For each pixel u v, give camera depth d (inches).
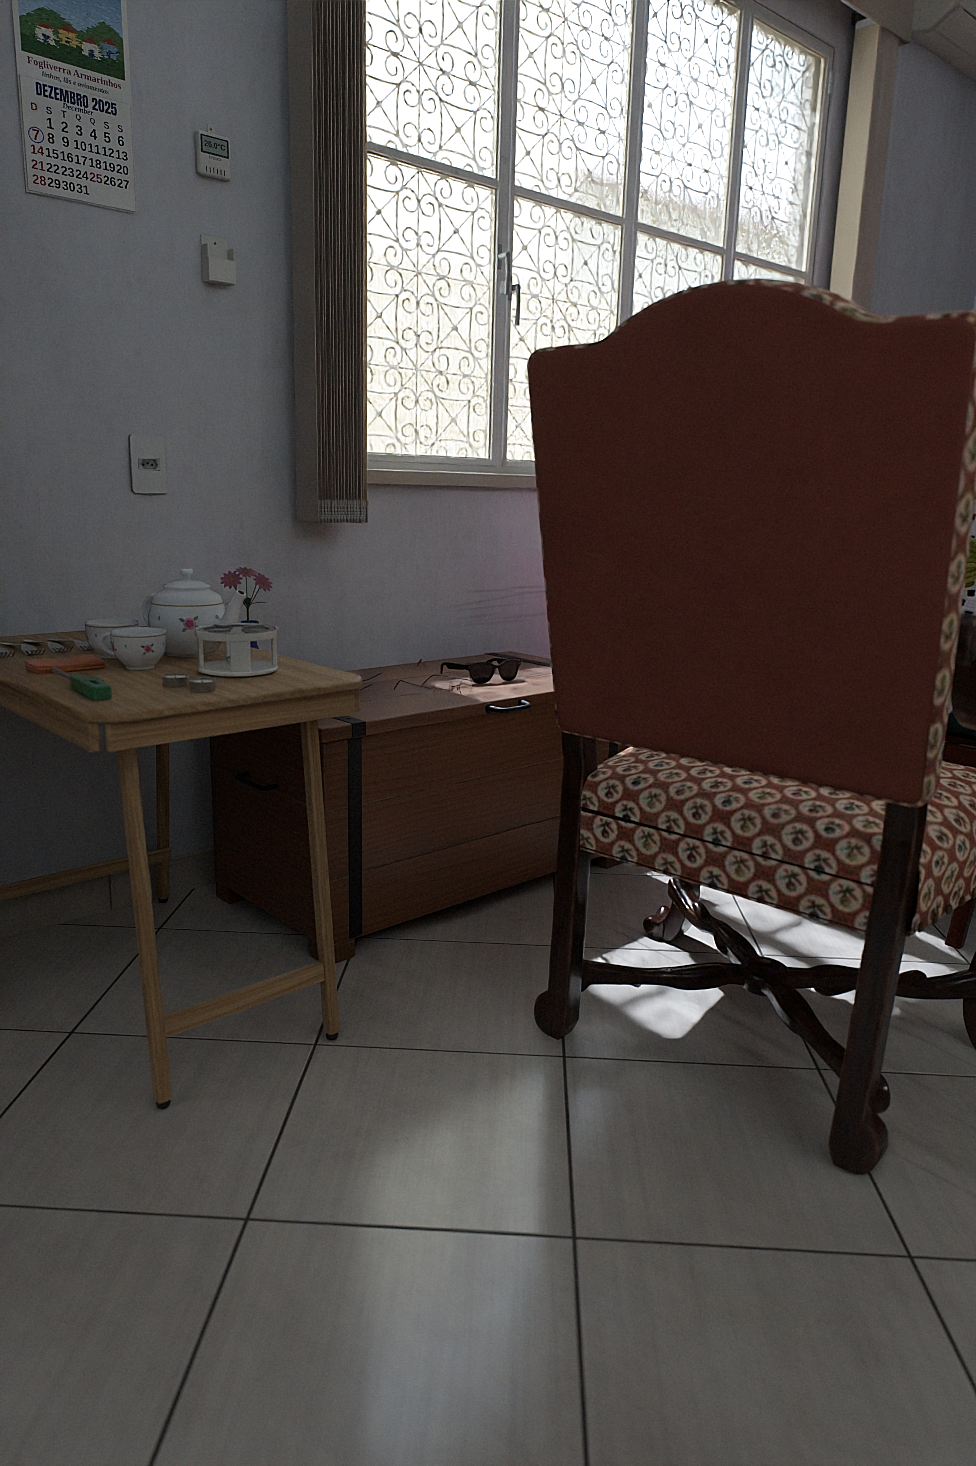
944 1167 56.31
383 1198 52.76
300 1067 64.38
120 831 86.70
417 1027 69.49
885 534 47.57
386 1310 45.61
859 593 49.28
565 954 67.10
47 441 76.66
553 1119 59.73
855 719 51.47
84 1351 43.07
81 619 80.98
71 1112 59.25
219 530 87.50
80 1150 55.92
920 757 49.87
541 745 89.37
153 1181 53.60
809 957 81.61
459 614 107.90
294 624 94.39
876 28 130.55
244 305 85.10
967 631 50.13
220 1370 42.32
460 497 104.89
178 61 77.74
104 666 64.34
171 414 82.69
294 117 82.62
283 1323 44.76
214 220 82.00
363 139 84.67
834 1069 58.81
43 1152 55.68
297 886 79.26
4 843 80.29
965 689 53.68
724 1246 50.07
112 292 77.75
